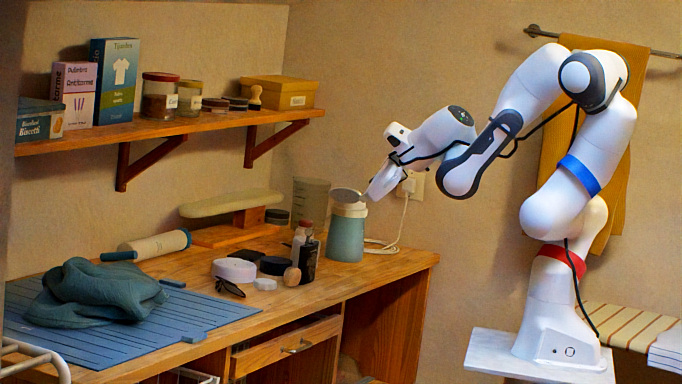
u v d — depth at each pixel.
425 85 3.828
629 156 3.521
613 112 2.857
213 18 3.622
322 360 3.478
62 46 3.073
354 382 4.011
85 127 3.042
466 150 3.029
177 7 3.455
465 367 2.988
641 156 3.581
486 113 3.761
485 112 3.762
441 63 3.792
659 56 3.406
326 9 3.921
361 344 4.059
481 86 3.752
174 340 2.781
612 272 3.683
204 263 3.465
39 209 3.147
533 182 3.738
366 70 3.903
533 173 3.733
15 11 1.097
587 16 3.570
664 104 3.522
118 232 3.465
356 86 3.927
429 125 3.098
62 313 2.757
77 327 2.770
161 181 3.589
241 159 3.941
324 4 3.921
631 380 3.718
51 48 3.039
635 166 3.594
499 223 3.809
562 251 3.032
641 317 3.507
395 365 4.021
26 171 3.069
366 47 3.888
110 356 2.631
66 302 2.847
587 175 2.915
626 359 3.713
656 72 3.515
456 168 3.038
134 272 2.965
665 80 3.508
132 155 3.439
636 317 3.501
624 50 3.435
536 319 3.053
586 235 3.026
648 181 3.586
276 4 3.898
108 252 3.336
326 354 3.469
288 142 4.066
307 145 4.039
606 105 2.848
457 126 3.068
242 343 3.174
